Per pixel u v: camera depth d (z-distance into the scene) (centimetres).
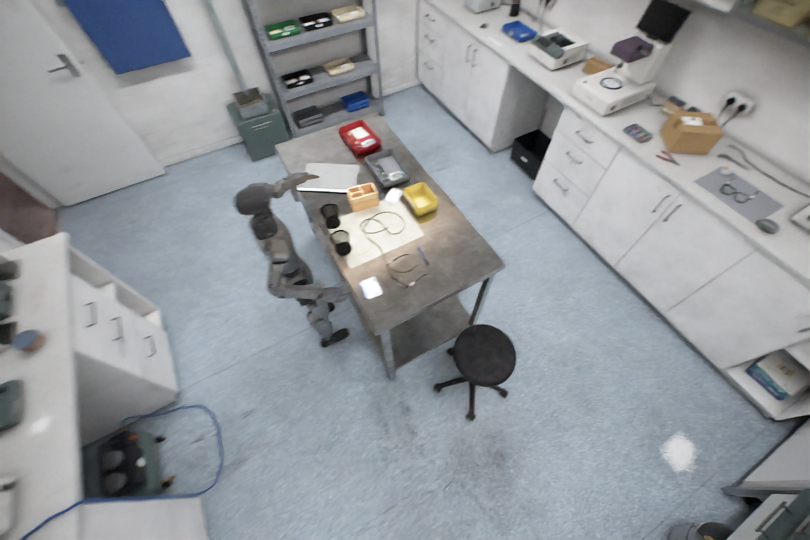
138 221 295.5
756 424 211.0
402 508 188.3
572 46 246.3
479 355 176.3
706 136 195.7
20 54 223.8
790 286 168.6
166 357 216.7
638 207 221.9
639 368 229.1
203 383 223.6
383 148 209.6
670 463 199.8
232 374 226.7
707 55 207.4
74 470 118.9
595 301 255.5
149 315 237.2
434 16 322.1
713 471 197.8
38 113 249.1
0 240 218.4
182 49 266.5
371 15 301.7
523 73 256.2
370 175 197.2
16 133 250.9
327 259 275.0
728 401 218.1
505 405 216.7
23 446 122.7
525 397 219.2
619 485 194.1
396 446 204.4
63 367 137.7
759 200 185.6
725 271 193.7
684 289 218.0
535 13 297.2
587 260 274.8
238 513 187.1
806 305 166.2
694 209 192.5
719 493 192.2
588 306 253.3
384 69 370.9
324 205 171.2
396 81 388.8
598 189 243.1
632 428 209.7
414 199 187.0
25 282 158.3
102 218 297.2
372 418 212.5
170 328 243.7
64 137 266.8
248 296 257.3
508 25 286.2
